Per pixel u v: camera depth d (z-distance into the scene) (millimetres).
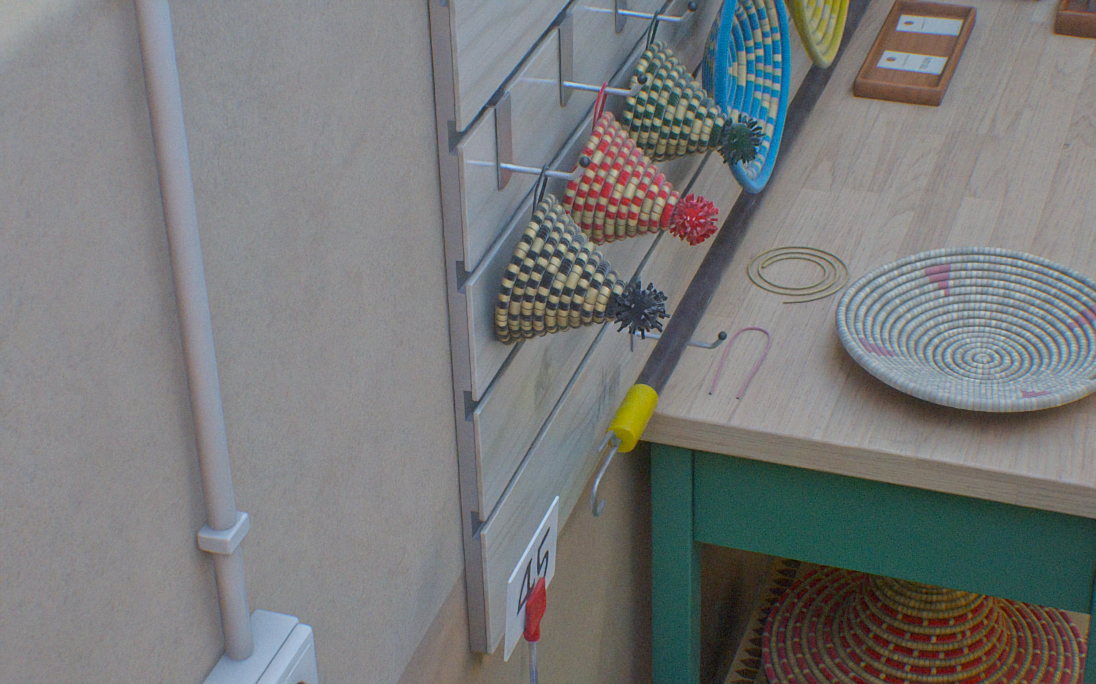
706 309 2126
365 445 1410
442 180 1461
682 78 1747
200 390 1136
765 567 2813
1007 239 2220
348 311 1348
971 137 2410
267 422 1258
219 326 1180
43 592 1041
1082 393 1901
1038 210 2268
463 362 1535
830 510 2007
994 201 2287
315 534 1352
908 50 2587
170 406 1139
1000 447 1916
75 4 989
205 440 1153
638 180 1633
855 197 2305
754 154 1757
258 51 1175
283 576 1315
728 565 2585
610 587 2066
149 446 1123
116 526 1101
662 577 2107
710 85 1871
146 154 1074
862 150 2393
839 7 2236
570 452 1794
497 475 1617
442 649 1619
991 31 2641
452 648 1641
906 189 2316
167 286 1116
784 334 2083
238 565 1202
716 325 2101
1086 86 2507
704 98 1756
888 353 1997
